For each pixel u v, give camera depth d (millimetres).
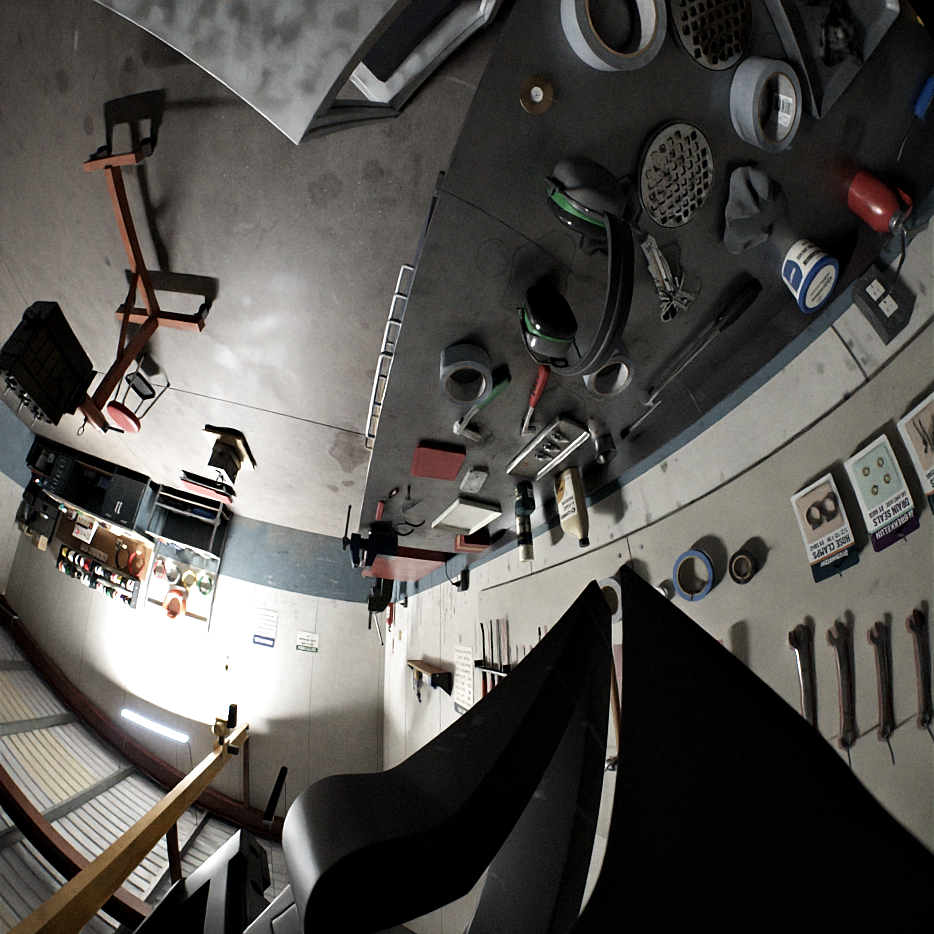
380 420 654
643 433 676
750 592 325
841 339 157
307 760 2916
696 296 336
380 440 722
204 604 3113
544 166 240
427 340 472
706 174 180
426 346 483
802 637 193
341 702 3561
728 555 389
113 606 2125
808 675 161
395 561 1821
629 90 141
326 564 4378
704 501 466
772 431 328
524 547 998
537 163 238
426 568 2003
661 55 94
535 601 1006
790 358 277
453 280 380
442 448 744
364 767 3229
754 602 311
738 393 408
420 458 768
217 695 2677
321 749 3091
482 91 176
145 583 2628
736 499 390
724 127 121
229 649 3069
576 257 334
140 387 1282
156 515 3020
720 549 410
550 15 98
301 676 3460
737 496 388
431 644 2122
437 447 740
